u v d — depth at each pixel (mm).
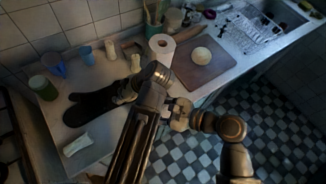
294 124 1939
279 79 2066
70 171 700
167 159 1599
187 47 1077
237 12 1305
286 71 1953
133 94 509
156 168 1551
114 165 333
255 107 1984
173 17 1033
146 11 1022
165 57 780
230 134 371
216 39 1172
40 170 739
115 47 1034
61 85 875
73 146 703
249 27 1239
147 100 385
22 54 799
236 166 351
